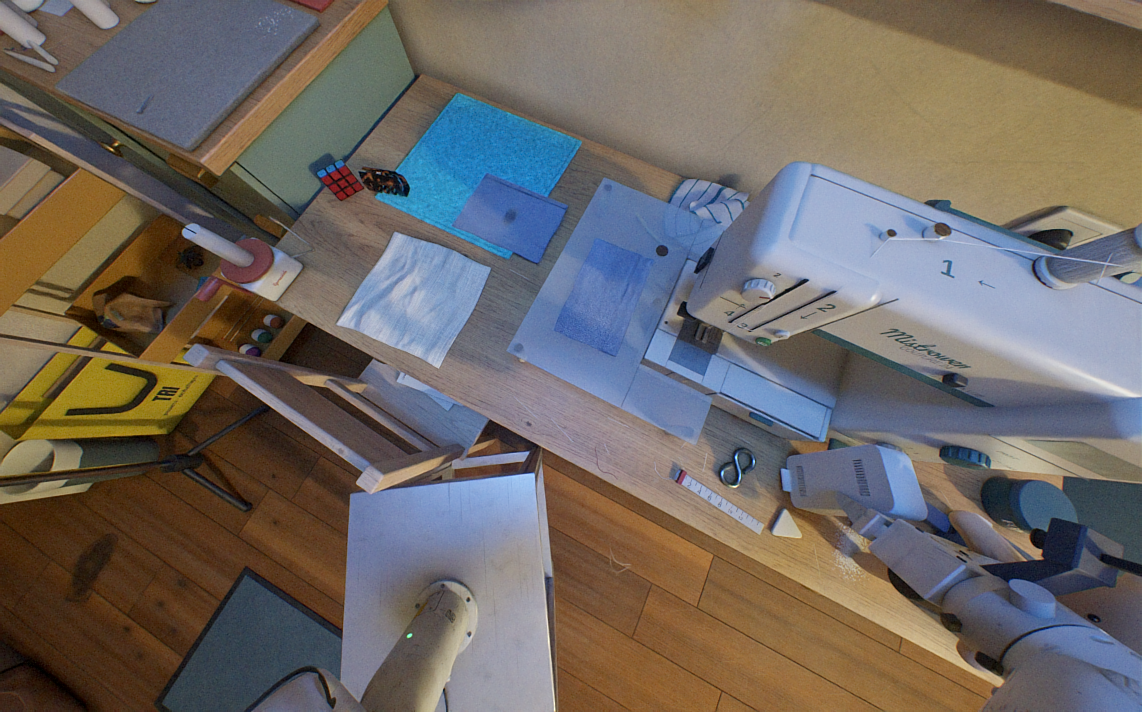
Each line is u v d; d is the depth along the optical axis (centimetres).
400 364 50.1
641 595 106.3
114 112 44.2
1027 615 20.6
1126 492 68.3
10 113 70.6
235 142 45.8
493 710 48.2
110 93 45.1
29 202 60.0
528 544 54.4
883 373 36.8
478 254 55.5
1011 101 34.4
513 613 51.7
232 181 54.0
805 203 23.1
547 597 85.9
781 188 24.2
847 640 102.9
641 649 102.1
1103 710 13.4
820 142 46.4
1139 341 20.2
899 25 33.5
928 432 30.4
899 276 21.4
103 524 111.0
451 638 43.3
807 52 38.7
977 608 22.5
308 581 106.8
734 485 44.7
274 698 21.3
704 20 40.5
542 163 60.4
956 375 24.4
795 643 102.7
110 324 81.0
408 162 60.3
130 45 47.8
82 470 79.0
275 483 115.1
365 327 51.4
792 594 106.5
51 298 87.7
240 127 45.6
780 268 22.8
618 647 102.3
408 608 51.8
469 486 56.9
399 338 50.9
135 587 105.8
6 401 88.4
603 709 97.9
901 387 34.0
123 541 109.6
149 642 101.7
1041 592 20.5
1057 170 37.4
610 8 44.0
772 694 99.0
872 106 40.3
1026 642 20.0
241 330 119.8
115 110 44.3
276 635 102.0
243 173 48.8
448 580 52.2
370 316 52.1
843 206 22.9
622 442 47.1
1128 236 18.0
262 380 45.5
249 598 104.7
